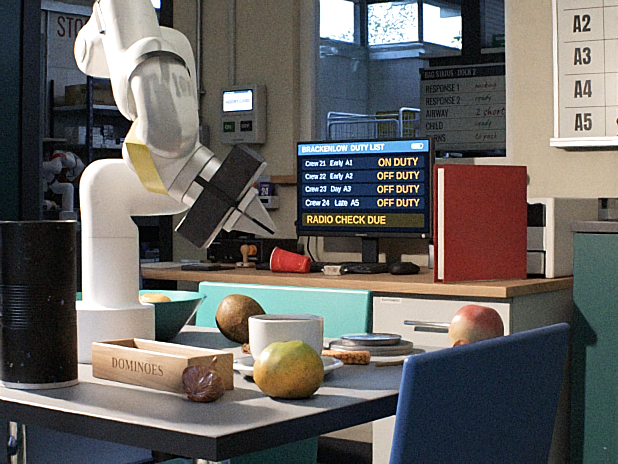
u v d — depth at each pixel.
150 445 1.155
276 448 2.141
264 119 4.328
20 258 1.357
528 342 1.392
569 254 3.336
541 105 3.667
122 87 1.492
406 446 1.192
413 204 3.715
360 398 1.317
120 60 1.511
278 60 4.301
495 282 3.128
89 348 1.588
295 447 2.117
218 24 4.475
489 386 1.326
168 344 1.460
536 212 3.276
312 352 1.309
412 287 3.126
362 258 3.890
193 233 1.475
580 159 3.591
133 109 1.508
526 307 3.074
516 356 1.371
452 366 1.242
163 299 1.847
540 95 3.668
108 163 1.618
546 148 3.661
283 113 4.293
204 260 4.343
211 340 1.874
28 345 1.359
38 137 5.368
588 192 3.578
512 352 1.360
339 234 3.892
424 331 3.156
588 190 3.578
